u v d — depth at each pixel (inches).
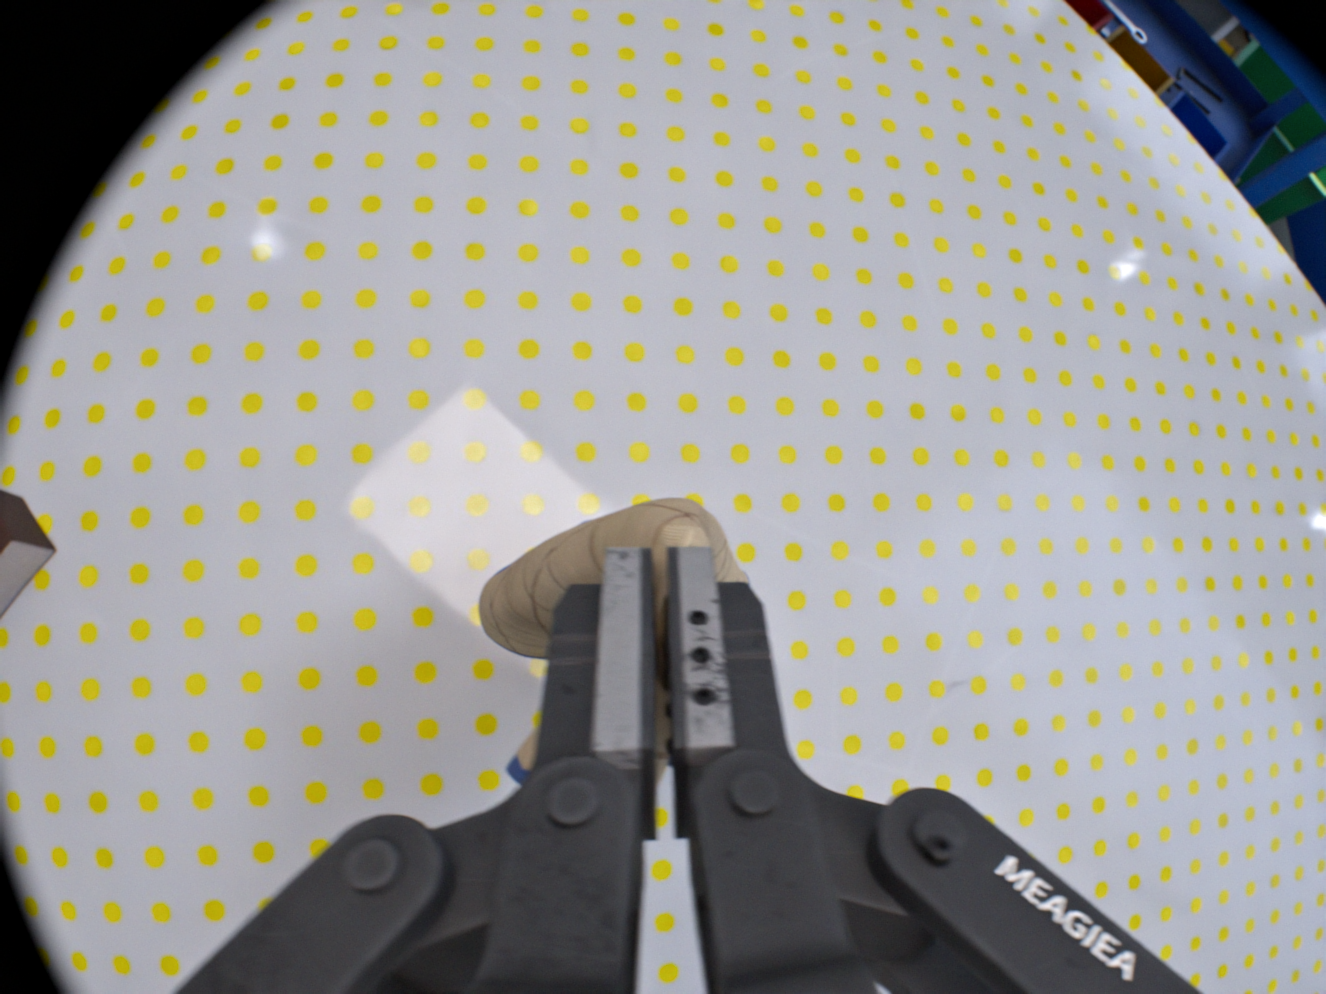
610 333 14.42
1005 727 16.27
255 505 12.51
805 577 15.22
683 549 3.87
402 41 13.53
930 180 16.62
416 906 2.32
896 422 15.97
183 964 11.66
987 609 16.31
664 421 14.61
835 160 15.98
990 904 2.51
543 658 12.46
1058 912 2.49
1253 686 18.40
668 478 14.57
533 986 2.13
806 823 2.69
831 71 16.12
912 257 16.34
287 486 12.68
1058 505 16.98
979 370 16.62
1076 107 18.08
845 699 15.30
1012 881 2.58
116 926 11.36
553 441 14.01
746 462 15.01
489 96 13.98
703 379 14.87
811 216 15.73
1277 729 18.59
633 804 2.68
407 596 13.16
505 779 13.44
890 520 15.80
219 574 12.28
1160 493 17.86
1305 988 18.63
